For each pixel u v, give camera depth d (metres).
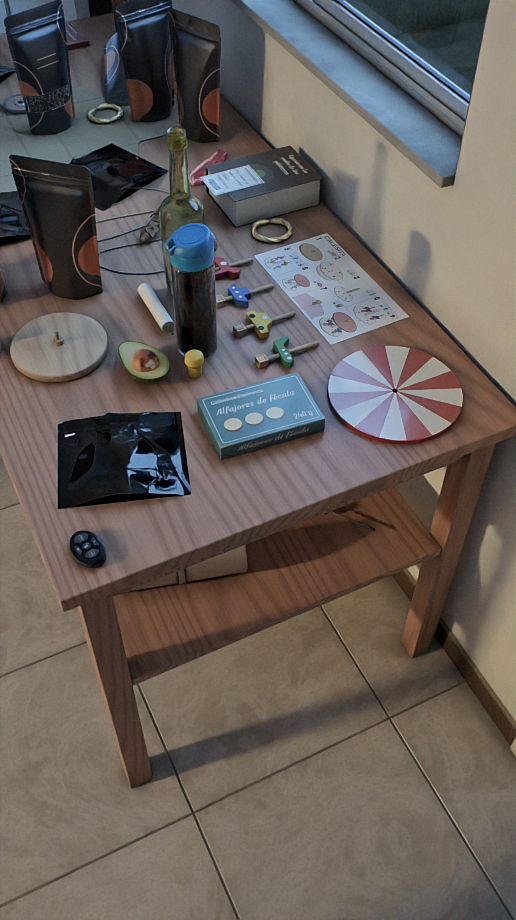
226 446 1.283
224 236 1.671
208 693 1.872
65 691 1.871
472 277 1.391
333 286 1.574
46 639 1.953
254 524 1.224
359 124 1.550
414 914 1.594
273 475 1.283
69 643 1.947
